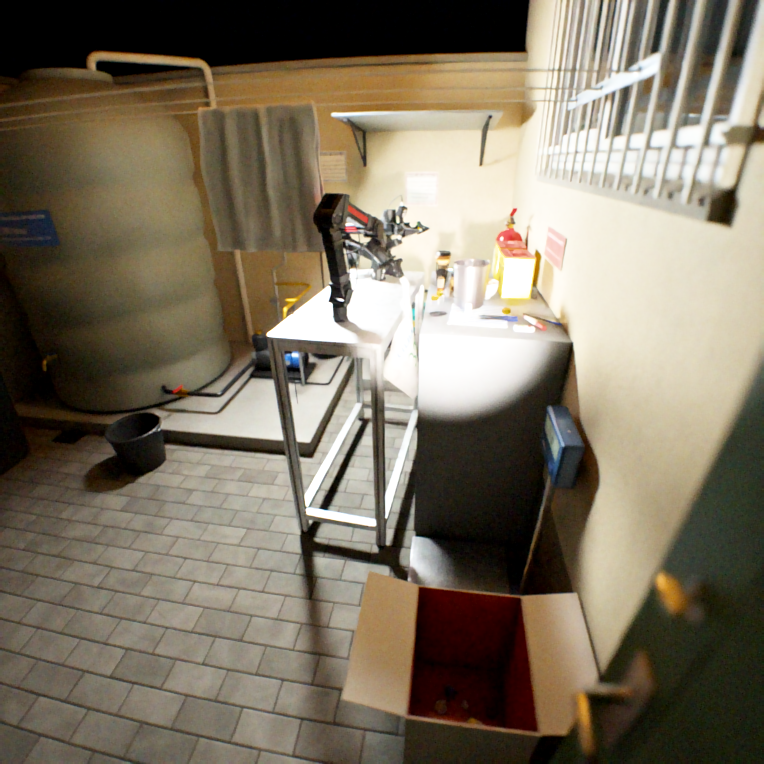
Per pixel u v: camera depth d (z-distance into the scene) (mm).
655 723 362
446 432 1552
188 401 2731
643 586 770
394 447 2443
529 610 1089
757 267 526
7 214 1995
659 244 794
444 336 1367
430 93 2560
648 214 844
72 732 1167
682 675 332
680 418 693
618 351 967
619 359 959
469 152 2693
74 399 2565
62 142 1885
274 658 1388
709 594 312
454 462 1616
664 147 807
